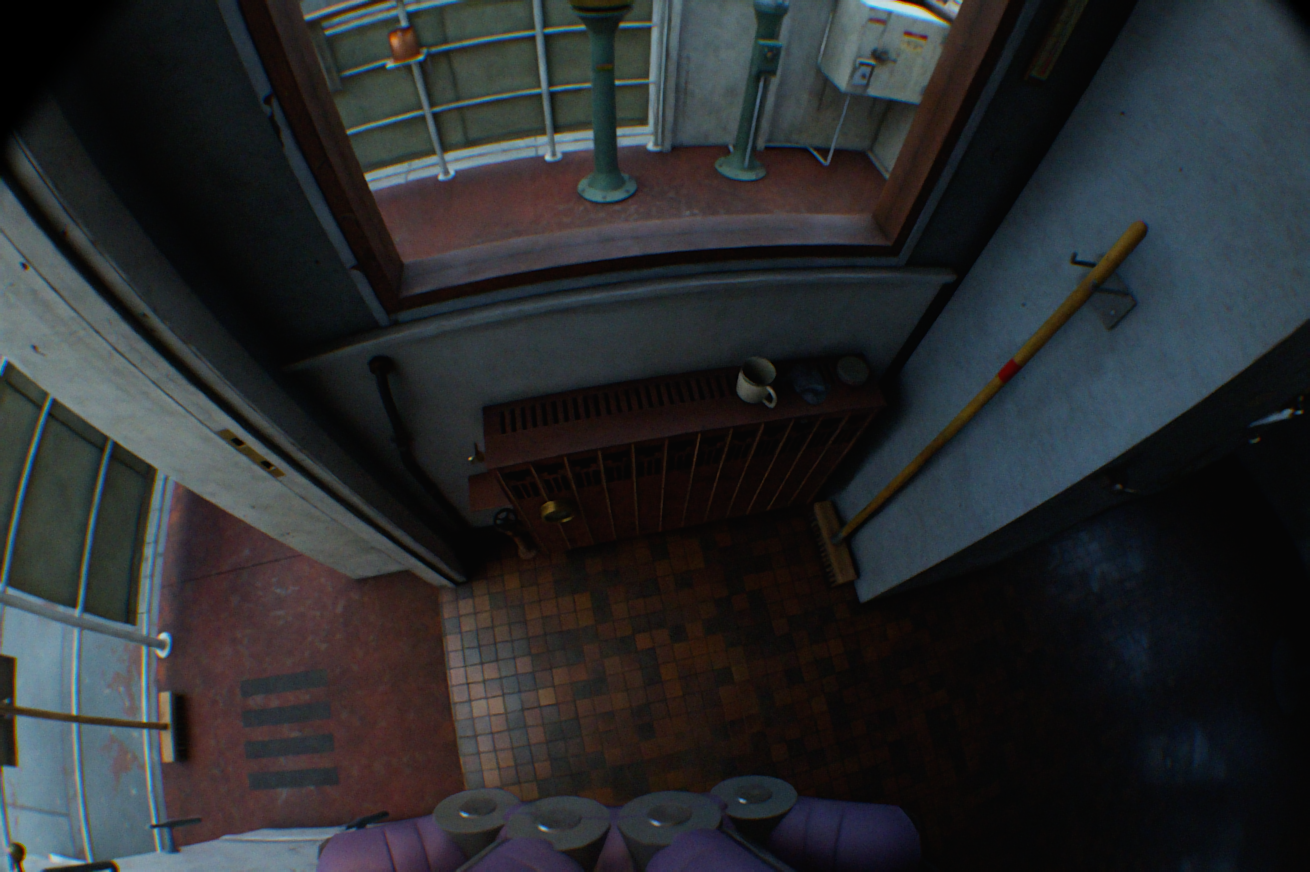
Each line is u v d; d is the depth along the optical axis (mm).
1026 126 558
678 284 767
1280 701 1634
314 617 1447
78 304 289
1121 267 534
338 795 1258
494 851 74
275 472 730
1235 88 253
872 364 1160
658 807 91
